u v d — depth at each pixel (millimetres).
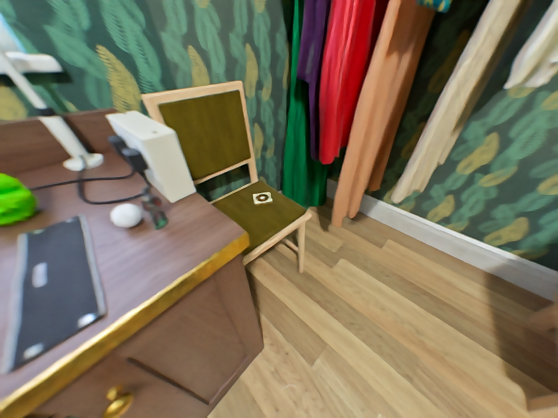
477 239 1088
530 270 997
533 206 894
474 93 730
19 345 233
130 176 492
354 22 591
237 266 414
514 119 813
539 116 774
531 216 913
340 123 767
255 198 883
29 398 214
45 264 314
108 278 294
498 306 982
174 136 371
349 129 884
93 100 600
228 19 762
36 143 537
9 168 527
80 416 294
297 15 733
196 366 484
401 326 916
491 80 805
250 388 768
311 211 1536
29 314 259
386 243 1282
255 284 1091
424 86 936
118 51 596
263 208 850
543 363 826
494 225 1011
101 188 477
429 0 495
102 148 627
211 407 647
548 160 809
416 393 753
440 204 1124
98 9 545
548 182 836
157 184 433
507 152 865
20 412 214
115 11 565
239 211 839
